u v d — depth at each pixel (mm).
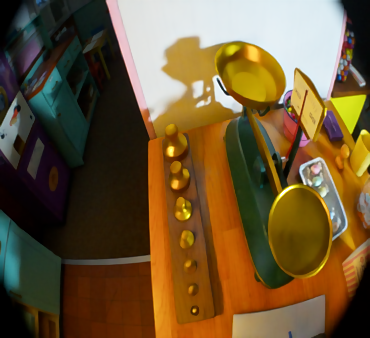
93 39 2495
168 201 402
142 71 416
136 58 391
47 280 1003
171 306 313
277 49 399
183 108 505
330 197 336
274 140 451
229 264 334
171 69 424
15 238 785
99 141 1992
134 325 1039
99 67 2505
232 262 334
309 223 209
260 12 336
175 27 356
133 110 2125
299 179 383
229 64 389
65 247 1411
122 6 306
